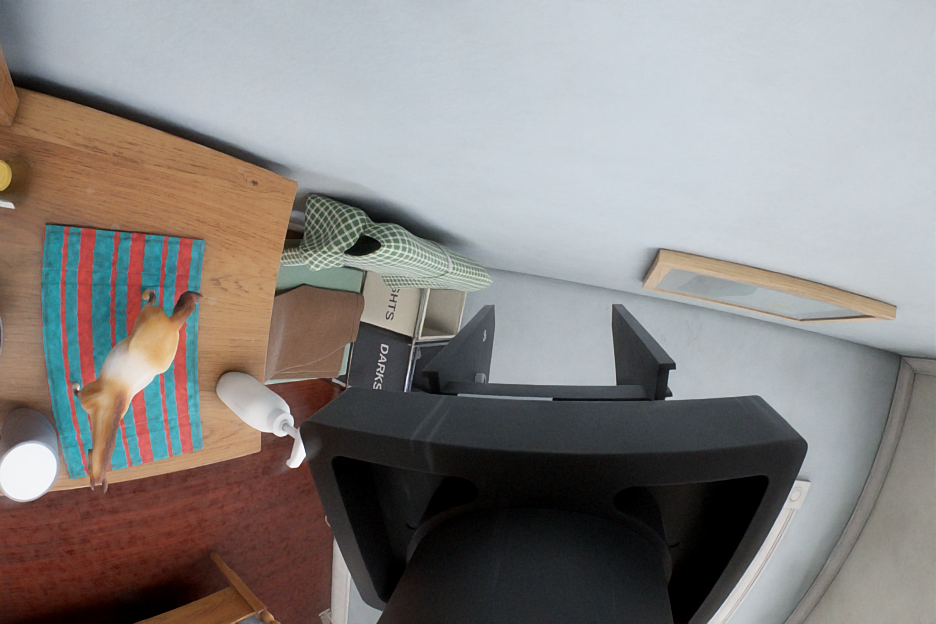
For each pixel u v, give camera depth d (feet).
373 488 0.255
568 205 1.378
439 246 2.579
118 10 0.293
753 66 0.333
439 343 4.544
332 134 1.060
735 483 0.167
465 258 2.881
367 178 1.561
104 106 0.708
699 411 0.173
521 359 4.720
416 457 0.183
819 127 0.360
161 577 2.634
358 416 0.209
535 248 2.598
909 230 0.387
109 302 0.833
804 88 0.305
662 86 0.491
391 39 0.534
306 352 3.259
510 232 2.210
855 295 1.054
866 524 1.756
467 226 2.308
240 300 1.398
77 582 1.394
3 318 0.430
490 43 0.512
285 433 1.232
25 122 0.368
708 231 1.161
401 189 1.668
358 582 0.239
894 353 2.093
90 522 1.888
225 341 1.354
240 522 4.067
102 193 0.739
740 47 0.312
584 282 4.191
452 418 0.203
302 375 3.310
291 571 5.081
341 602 6.101
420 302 4.025
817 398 2.754
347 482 0.220
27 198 0.465
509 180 1.247
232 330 1.381
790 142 0.453
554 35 0.453
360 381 4.443
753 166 0.608
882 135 0.250
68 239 0.646
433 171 1.313
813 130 0.378
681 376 3.721
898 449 1.701
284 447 4.861
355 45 0.559
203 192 1.125
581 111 0.671
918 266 0.471
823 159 0.431
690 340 3.704
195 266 1.154
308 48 0.568
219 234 1.239
